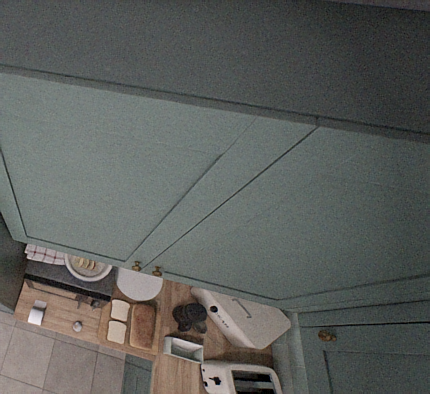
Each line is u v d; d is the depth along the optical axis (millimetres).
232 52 353
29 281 1247
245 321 1199
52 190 595
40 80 336
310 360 782
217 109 305
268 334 1172
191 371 1255
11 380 2020
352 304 686
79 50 360
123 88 324
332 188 371
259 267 657
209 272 777
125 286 1336
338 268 559
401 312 599
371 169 320
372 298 625
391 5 400
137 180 477
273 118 297
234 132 326
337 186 366
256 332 1177
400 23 379
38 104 372
